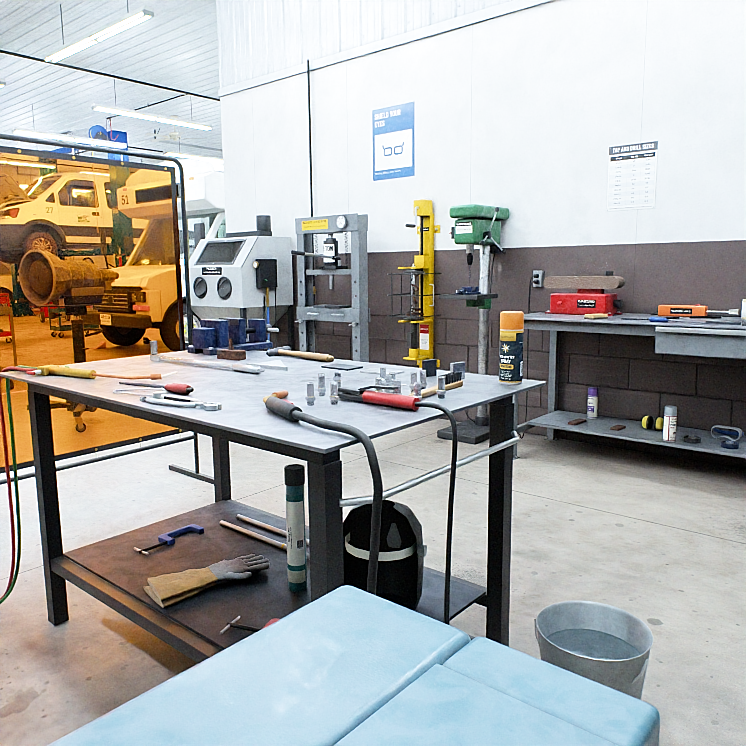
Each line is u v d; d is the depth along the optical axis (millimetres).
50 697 1891
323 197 5860
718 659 2033
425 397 1663
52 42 10083
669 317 3740
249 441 1444
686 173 3931
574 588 2493
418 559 1777
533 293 4665
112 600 1977
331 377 1988
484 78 4707
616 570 2636
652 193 4066
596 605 1835
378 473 1225
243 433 1349
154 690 482
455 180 4964
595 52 4186
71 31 9632
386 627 562
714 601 2384
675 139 3947
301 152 5968
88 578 2099
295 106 5946
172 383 1917
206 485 3741
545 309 4621
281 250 6029
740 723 1749
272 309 6049
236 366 2118
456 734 432
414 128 5142
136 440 3551
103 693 1906
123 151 3340
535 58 4446
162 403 1597
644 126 4051
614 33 4098
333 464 1317
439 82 4950
